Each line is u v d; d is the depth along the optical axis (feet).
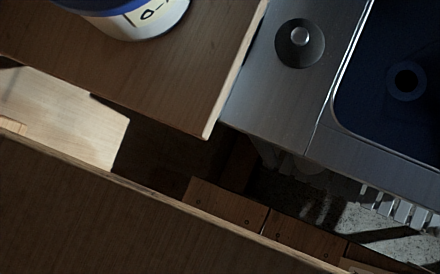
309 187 4.989
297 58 2.015
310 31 2.022
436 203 2.047
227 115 2.034
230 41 1.055
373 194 4.366
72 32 1.044
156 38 1.045
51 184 0.478
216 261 0.480
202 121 1.044
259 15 1.092
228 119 2.033
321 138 2.043
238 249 0.481
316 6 2.071
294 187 4.984
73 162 0.483
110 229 0.478
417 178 2.050
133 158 2.269
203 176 4.029
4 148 0.478
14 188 0.477
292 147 2.037
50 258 0.474
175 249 0.479
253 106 2.040
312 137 2.043
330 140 2.044
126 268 0.477
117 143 2.016
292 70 2.053
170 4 0.946
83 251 0.476
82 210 0.478
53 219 0.476
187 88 1.047
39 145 0.501
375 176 2.044
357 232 4.984
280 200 4.972
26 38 1.040
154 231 0.479
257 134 2.035
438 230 4.254
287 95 2.047
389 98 3.063
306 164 3.699
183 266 0.479
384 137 3.050
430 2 3.103
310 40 2.019
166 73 1.047
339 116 3.046
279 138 2.037
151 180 2.680
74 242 0.476
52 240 0.475
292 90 2.049
